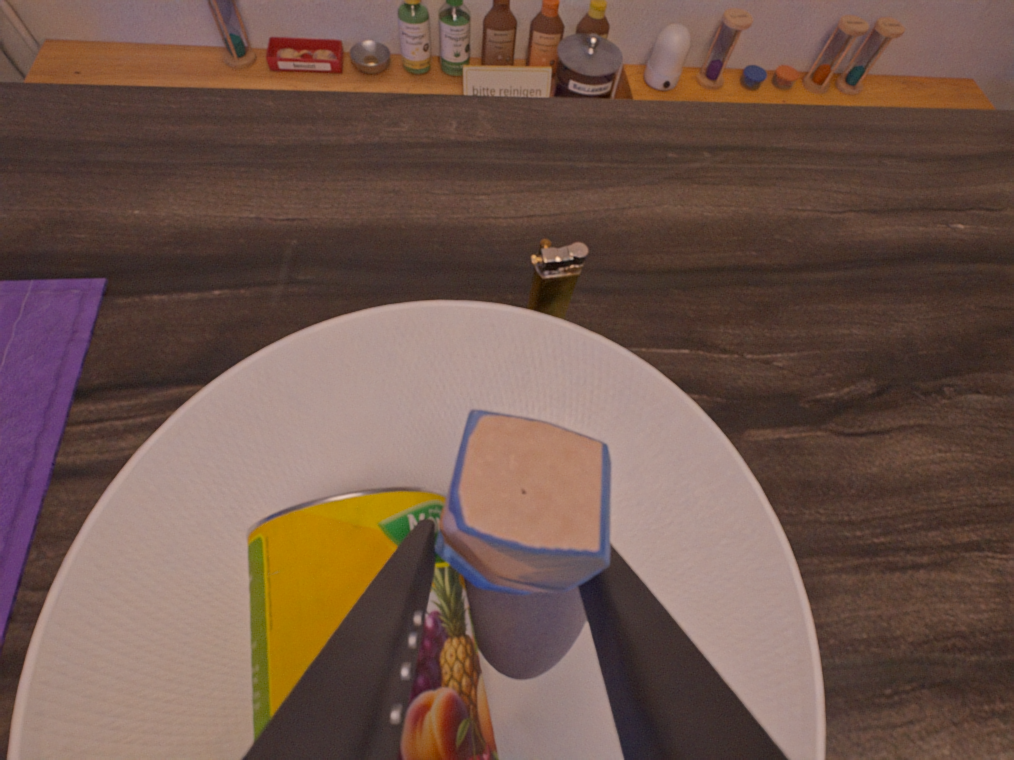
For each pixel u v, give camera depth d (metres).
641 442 0.246
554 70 0.959
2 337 0.283
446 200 0.364
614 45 0.888
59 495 0.253
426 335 0.250
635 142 0.412
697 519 0.232
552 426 0.108
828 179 0.416
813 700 0.186
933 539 0.287
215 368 0.290
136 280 0.311
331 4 0.879
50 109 0.365
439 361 0.254
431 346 0.252
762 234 0.380
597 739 0.209
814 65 1.018
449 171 0.377
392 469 0.250
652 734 0.072
